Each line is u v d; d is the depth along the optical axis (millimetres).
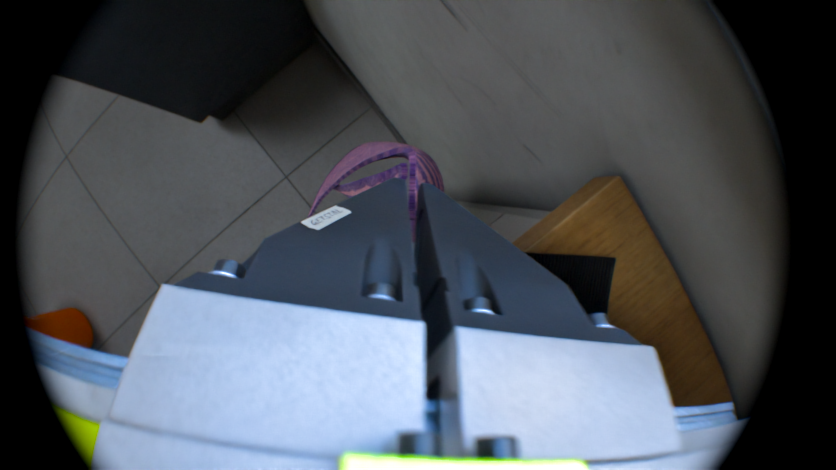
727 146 125
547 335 61
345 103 1053
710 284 194
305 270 62
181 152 1054
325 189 278
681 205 177
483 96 319
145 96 681
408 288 64
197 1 566
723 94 112
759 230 133
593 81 177
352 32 603
